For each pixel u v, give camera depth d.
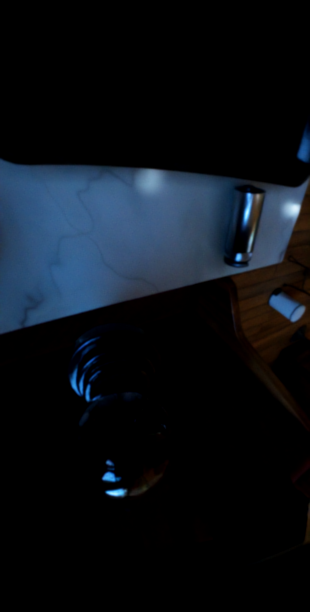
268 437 0.512
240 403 0.578
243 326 2.136
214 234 0.344
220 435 0.510
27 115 0.157
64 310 0.289
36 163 0.166
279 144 0.301
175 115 0.218
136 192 0.251
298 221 1.646
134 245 0.288
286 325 2.671
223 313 0.703
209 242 0.348
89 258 0.268
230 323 0.686
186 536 0.355
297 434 0.521
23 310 0.260
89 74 0.159
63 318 0.601
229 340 0.714
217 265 0.387
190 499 0.405
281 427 0.532
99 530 0.349
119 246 0.278
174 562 0.072
